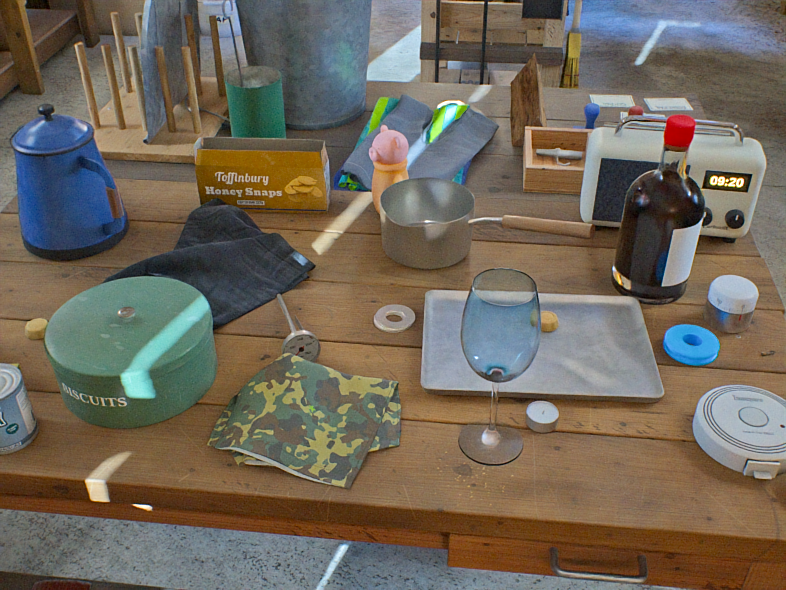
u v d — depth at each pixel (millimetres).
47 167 1260
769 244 2752
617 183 1328
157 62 1642
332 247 1362
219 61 1818
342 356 1148
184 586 1735
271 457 981
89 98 1700
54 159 1256
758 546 915
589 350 1151
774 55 4080
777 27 4394
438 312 1219
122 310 1057
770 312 1224
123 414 1025
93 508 1090
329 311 1228
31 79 3682
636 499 950
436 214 1401
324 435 1019
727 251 1351
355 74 1749
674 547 930
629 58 4051
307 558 1789
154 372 1002
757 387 1097
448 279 1291
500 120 1810
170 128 1719
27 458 1001
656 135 1331
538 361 1133
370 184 1558
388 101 1790
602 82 3819
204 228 1378
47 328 1057
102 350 1021
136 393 1010
